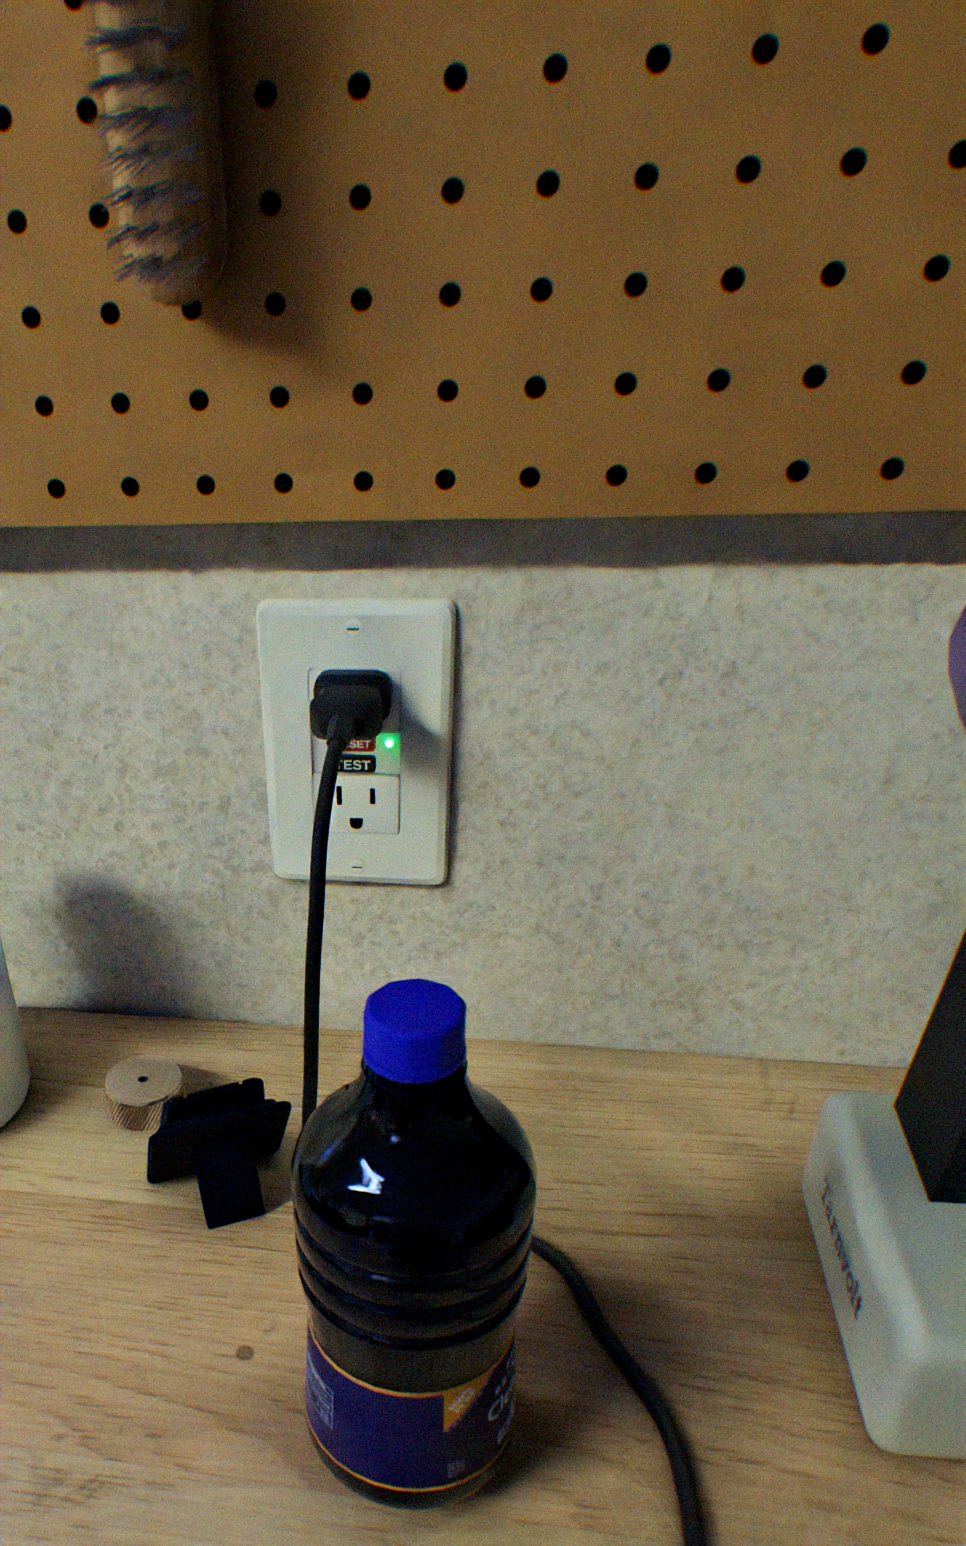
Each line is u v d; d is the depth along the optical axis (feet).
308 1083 1.509
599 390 1.243
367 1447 1.176
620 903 1.658
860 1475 1.234
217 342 1.290
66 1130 1.723
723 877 1.606
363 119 1.154
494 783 1.595
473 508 1.333
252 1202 1.561
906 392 1.191
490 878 1.677
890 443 1.218
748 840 1.569
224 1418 1.342
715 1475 1.246
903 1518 1.196
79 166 1.223
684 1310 1.405
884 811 1.512
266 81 1.152
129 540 1.510
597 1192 1.556
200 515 1.397
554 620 1.460
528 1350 1.380
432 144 1.154
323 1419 1.210
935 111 1.068
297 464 1.344
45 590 1.569
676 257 1.166
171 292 1.214
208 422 1.337
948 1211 1.273
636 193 1.144
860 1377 1.269
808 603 1.392
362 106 1.149
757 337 1.190
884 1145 1.352
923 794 1.490
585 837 1.613
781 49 1.065
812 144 1.098
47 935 1.890
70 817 1.758
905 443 1.215
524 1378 1.352
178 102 1.116
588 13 1.077
